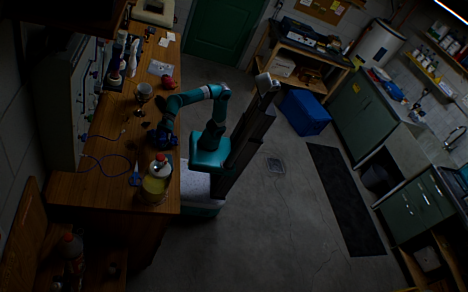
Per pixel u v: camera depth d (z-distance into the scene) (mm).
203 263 1934
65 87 691
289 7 3382
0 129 538
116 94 1474
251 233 2254
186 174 2087
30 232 775
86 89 918
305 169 3077
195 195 1994
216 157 1702
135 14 2118
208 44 3644
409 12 3530
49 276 874
